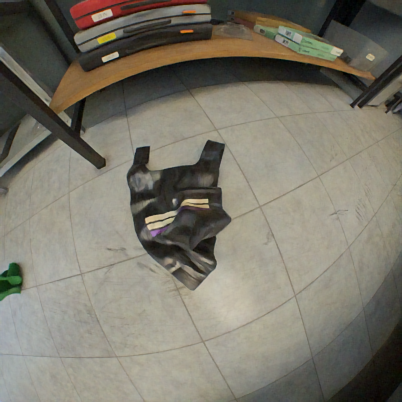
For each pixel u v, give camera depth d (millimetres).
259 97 491
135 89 519
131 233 343
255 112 460
